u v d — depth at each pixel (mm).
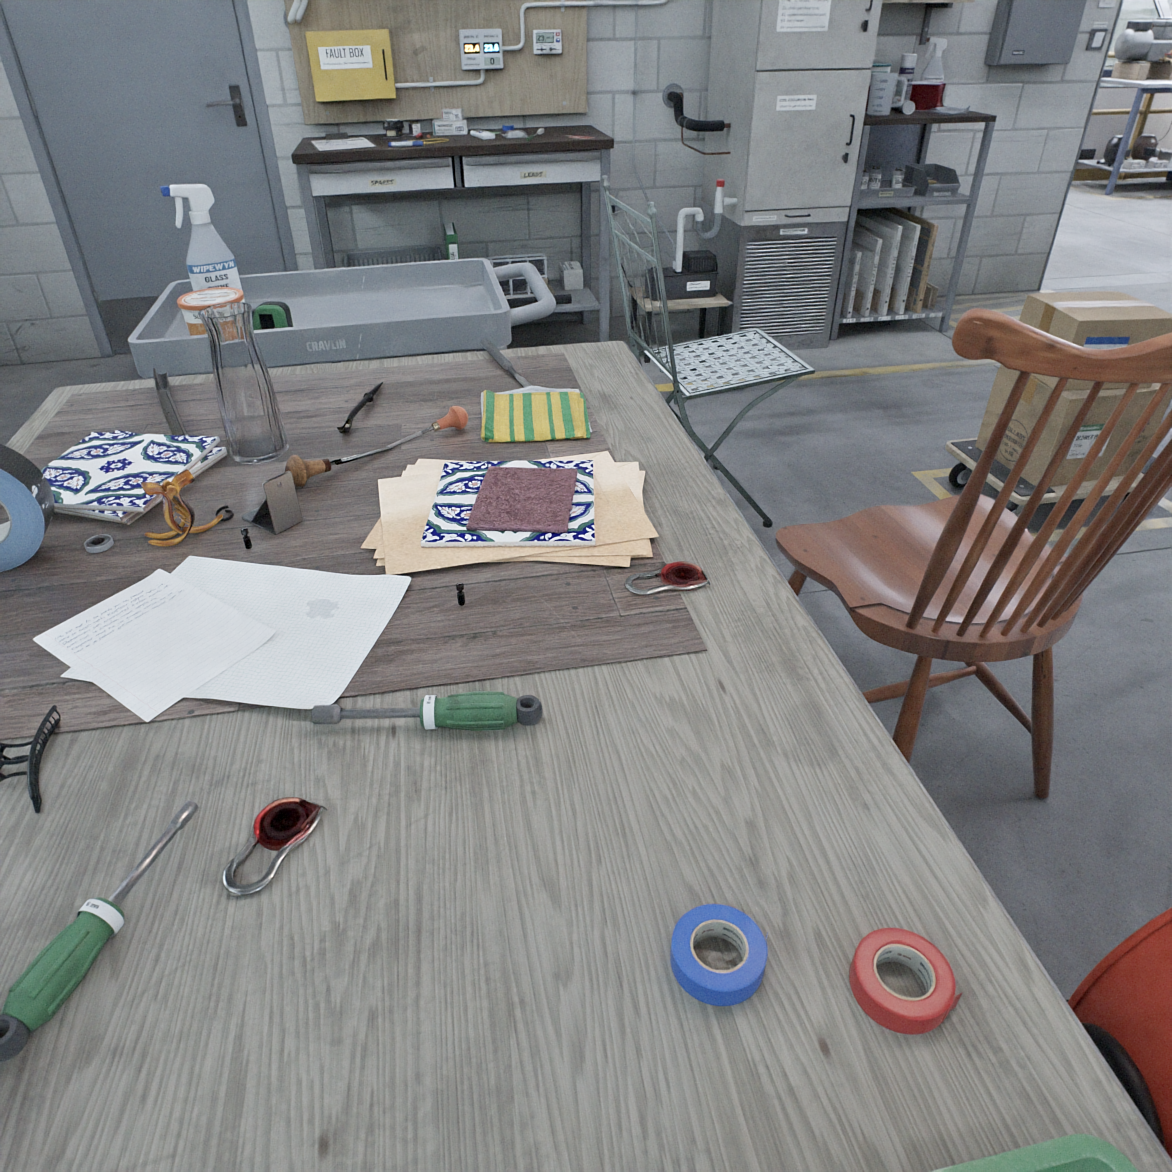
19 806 666
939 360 3650
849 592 1470
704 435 3051
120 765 701
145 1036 514
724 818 648
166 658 811
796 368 2308
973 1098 477
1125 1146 455
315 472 1097
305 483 1083
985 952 551
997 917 572
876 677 1963
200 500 1072
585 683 778
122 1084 491
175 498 1077
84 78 3262
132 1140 466
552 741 718
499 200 3783
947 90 3844
